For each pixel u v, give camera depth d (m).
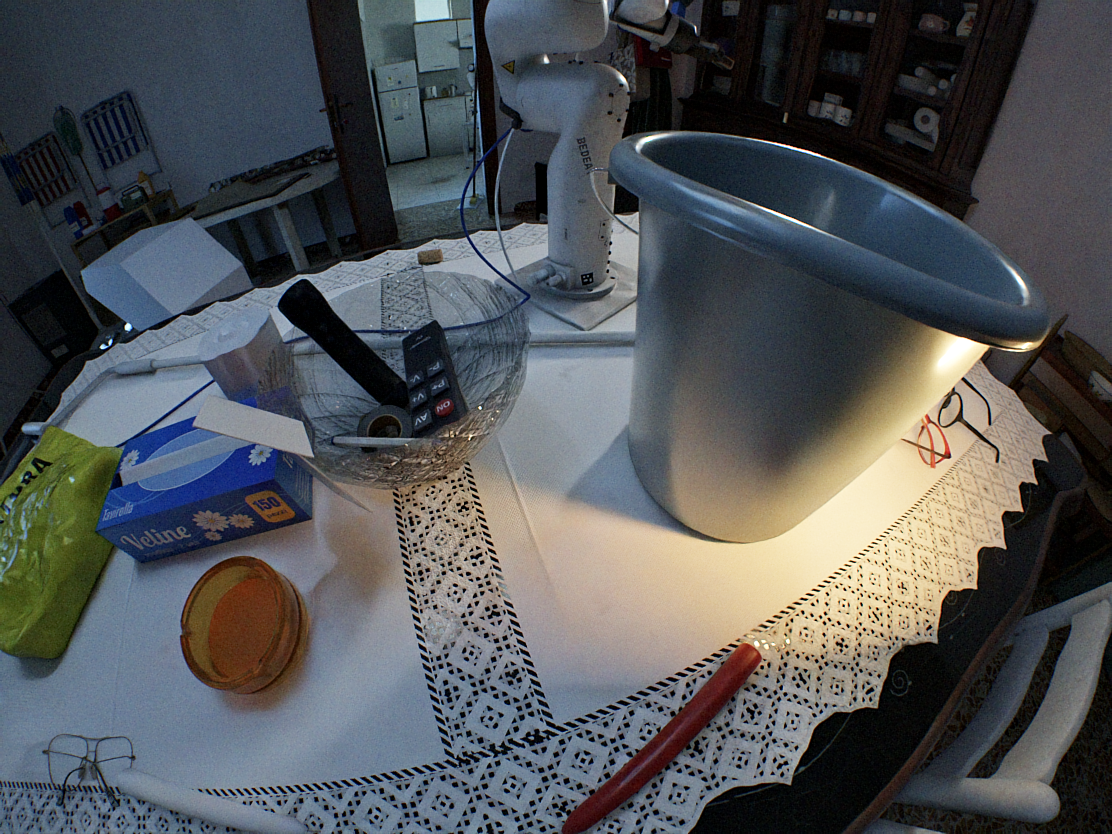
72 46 0.845
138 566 0.262
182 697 0.192
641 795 0.181
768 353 0.162
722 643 0.251
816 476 0.204
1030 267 0.902
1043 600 0.755
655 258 0.201
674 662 0.244
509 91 0.410
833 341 0.137
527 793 0.184
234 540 0.299
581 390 0.439
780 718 0.206
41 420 0.399
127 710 0.168
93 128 1.228
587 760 0.199
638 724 0.215
